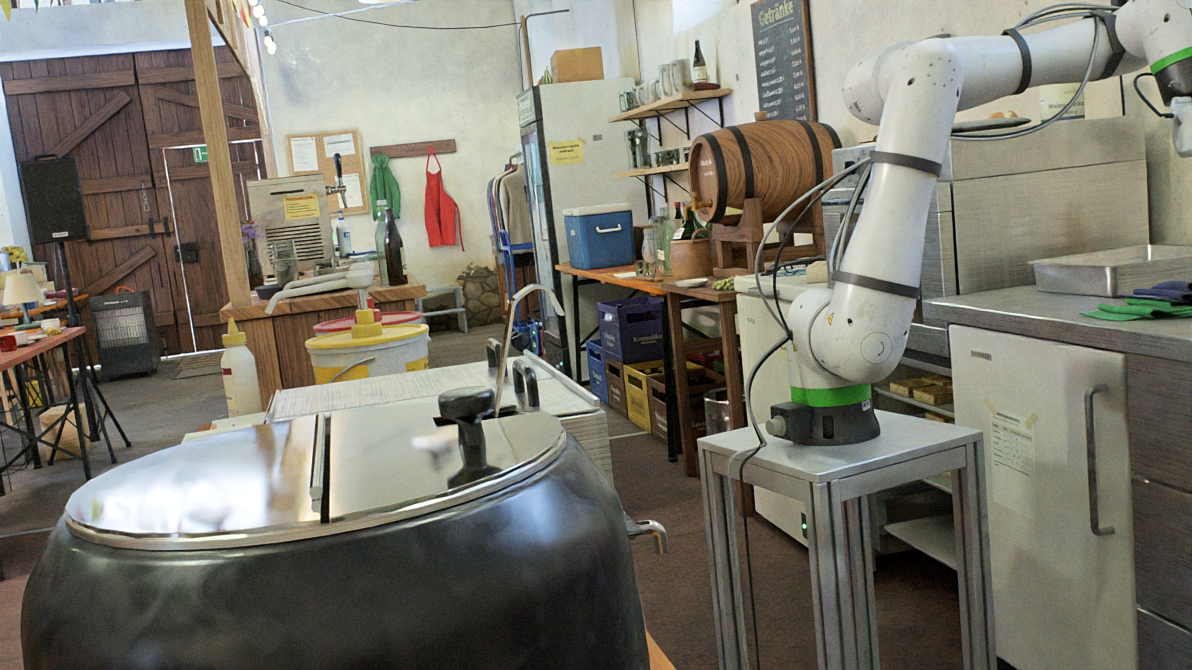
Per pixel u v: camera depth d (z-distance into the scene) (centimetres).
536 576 51.7
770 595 311.1
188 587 47.9
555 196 656.9
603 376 606.2
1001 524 228.9
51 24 940.8
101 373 1007.1
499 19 1028.3
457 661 48.7
